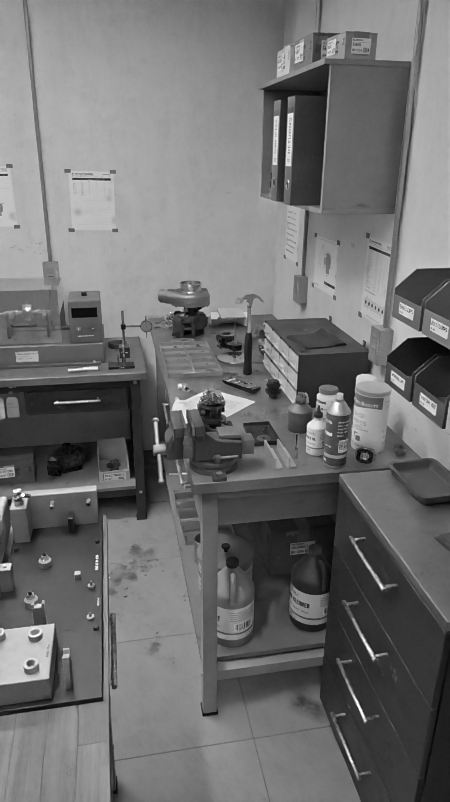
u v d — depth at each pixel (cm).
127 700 208.0
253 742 193.7
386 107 178.2
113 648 126.5
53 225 304.2
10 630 106.7
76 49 277.9
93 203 303.7
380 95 176.6
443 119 160.4
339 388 215.0
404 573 131.5
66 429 346.0
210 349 271.1
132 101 290.0
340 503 168.3
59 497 141.3
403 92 177.5
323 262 256.6
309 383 212.1
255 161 310.6
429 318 131.5
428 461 169.4
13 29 270.6
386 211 189.8
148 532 299.8
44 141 289.5
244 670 199.2
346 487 162.5
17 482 302.4
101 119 290.5
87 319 281.3
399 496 156.7
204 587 182.8
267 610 220.9
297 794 178.2
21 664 99.7
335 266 243.2
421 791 133.2
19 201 297.2
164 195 308.6
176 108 294.7
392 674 141.2
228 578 198.2
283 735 196.2
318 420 178.8
